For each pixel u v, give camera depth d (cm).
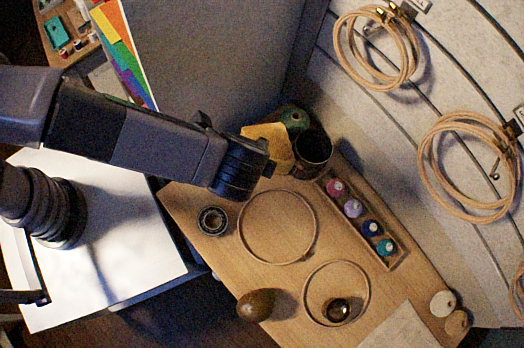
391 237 65.9
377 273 65.0
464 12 25.1
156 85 43.9
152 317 127.7
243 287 62.1
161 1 30.3
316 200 70.3
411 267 65.9
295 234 67.1
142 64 37.7
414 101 43.3
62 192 61.2
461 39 28.3
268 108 85.7
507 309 42.2
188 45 41.1
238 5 40.2
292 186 71.1
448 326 56.6
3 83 14.6
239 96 67.1
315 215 69.0
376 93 50.1
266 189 69.4
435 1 27.9
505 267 39.9
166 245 68.9
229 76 56.9
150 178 152.6
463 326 54.1
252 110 79.0
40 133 16.2
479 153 36.3
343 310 59.2
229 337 127.9
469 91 32.3
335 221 68.9
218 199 68.5
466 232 47.6
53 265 63.1
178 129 23.4
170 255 68.1
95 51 89.2
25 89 15.4
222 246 64.9
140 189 73.1
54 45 84.3
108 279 64.2
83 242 66.6
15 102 14.9
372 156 65.9
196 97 55.2
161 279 65.8
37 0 91.5
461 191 44.1
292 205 69.5
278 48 59.9
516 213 33.4
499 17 20.9
